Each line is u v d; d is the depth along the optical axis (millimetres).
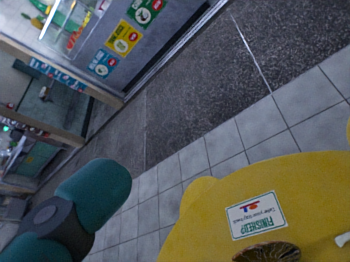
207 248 529
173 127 2156
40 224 60
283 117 1327
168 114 2319
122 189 75
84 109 4590
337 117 1108
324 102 1183
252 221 474
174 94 2386
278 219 437
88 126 4412
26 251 53
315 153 433
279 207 444
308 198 413
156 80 2865
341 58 1206
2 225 7683
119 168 78
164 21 2629
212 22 2377
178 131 2069
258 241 449
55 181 4669
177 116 2178
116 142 3054
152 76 3010
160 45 2874
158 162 2116
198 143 1798
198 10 2585
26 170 5532
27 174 5698
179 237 607
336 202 379
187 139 1924
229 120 1643
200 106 1967
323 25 1366
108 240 2242
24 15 2630
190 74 2301
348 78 1140
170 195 1808
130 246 1939
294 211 422
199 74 2176
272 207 454
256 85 1579
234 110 1644
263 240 443
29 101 3808
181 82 2374
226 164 1507
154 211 1880
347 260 341
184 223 613
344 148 1035
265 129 1387
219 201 555
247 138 1461
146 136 2488
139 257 1798
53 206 65
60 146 4883
